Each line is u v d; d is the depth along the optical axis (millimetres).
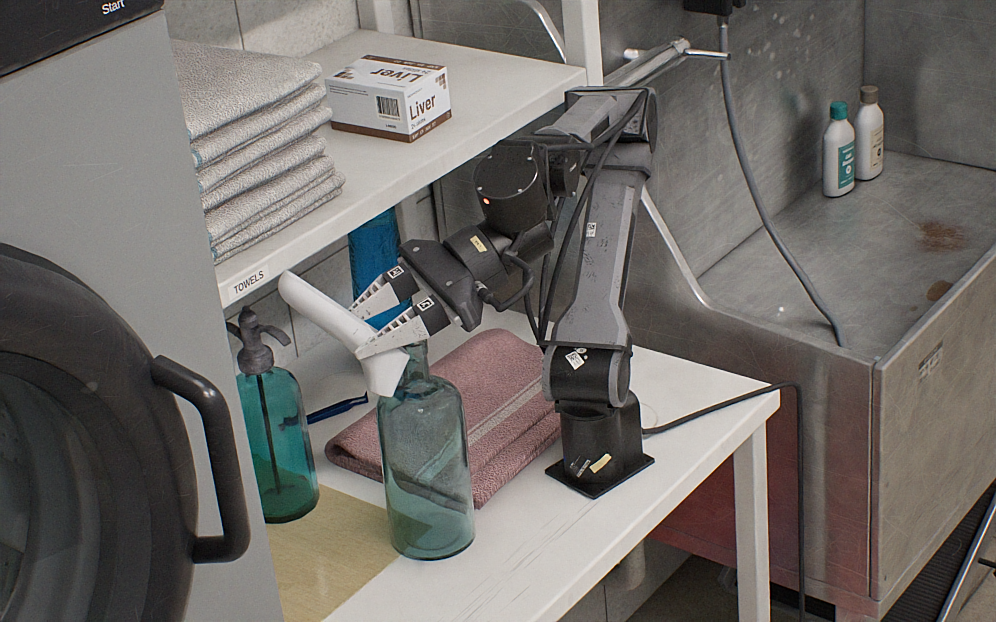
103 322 1054
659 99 2632
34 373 1037
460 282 1466
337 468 1883
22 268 1012
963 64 3066
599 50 1888
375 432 1887
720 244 2900
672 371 1996
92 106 1065
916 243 2899
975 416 2207
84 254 1086
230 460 1106
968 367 2143
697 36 2681
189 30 1856
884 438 1969
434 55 1957
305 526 1788
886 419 1960
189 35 1858
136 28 1079
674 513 2236
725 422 1889
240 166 1512
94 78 1061
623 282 1795
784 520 2119
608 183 1817
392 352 1487
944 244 2886
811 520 2091
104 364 1058
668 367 2005
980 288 2113
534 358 2010
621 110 1742
